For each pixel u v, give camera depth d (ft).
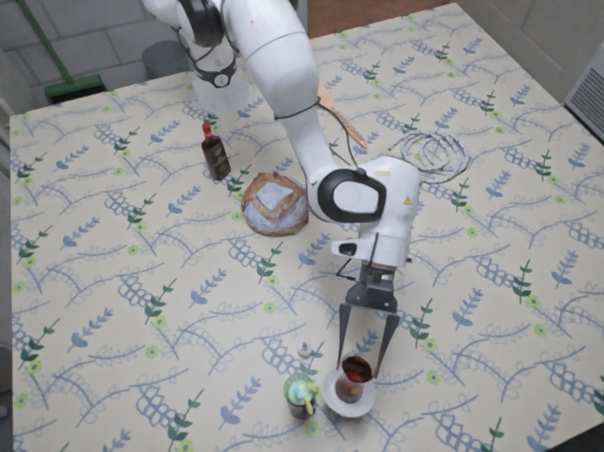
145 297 3.057
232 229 3.354
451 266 3.151
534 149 3.750
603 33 5.778
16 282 3.137
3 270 4.424
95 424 2.613
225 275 3.141
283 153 3.772
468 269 3.136
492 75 4.286
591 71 5.499
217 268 3.173
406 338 2.868
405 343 2.850
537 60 6.986
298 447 2.528
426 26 4.744
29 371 2.791
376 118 3.986
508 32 7.395
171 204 3.493
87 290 3.094
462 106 4.054
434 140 3.826
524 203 3.443
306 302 3.017
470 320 2.928
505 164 3.664
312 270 3.151
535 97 4.105
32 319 2.982
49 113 4.092
